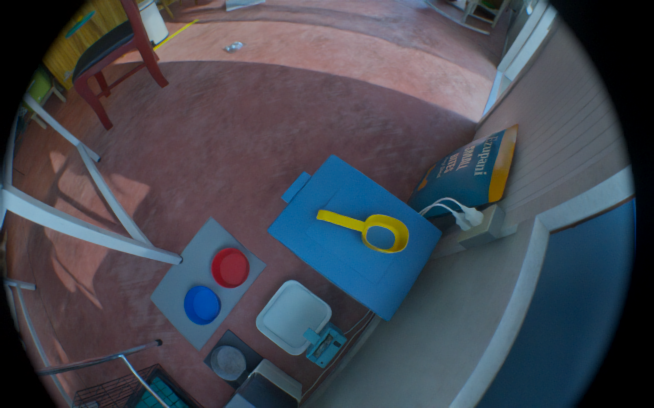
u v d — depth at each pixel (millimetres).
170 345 777
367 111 1088
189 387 729
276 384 630
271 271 874
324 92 1121
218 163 999
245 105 1095
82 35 1009
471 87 1195
